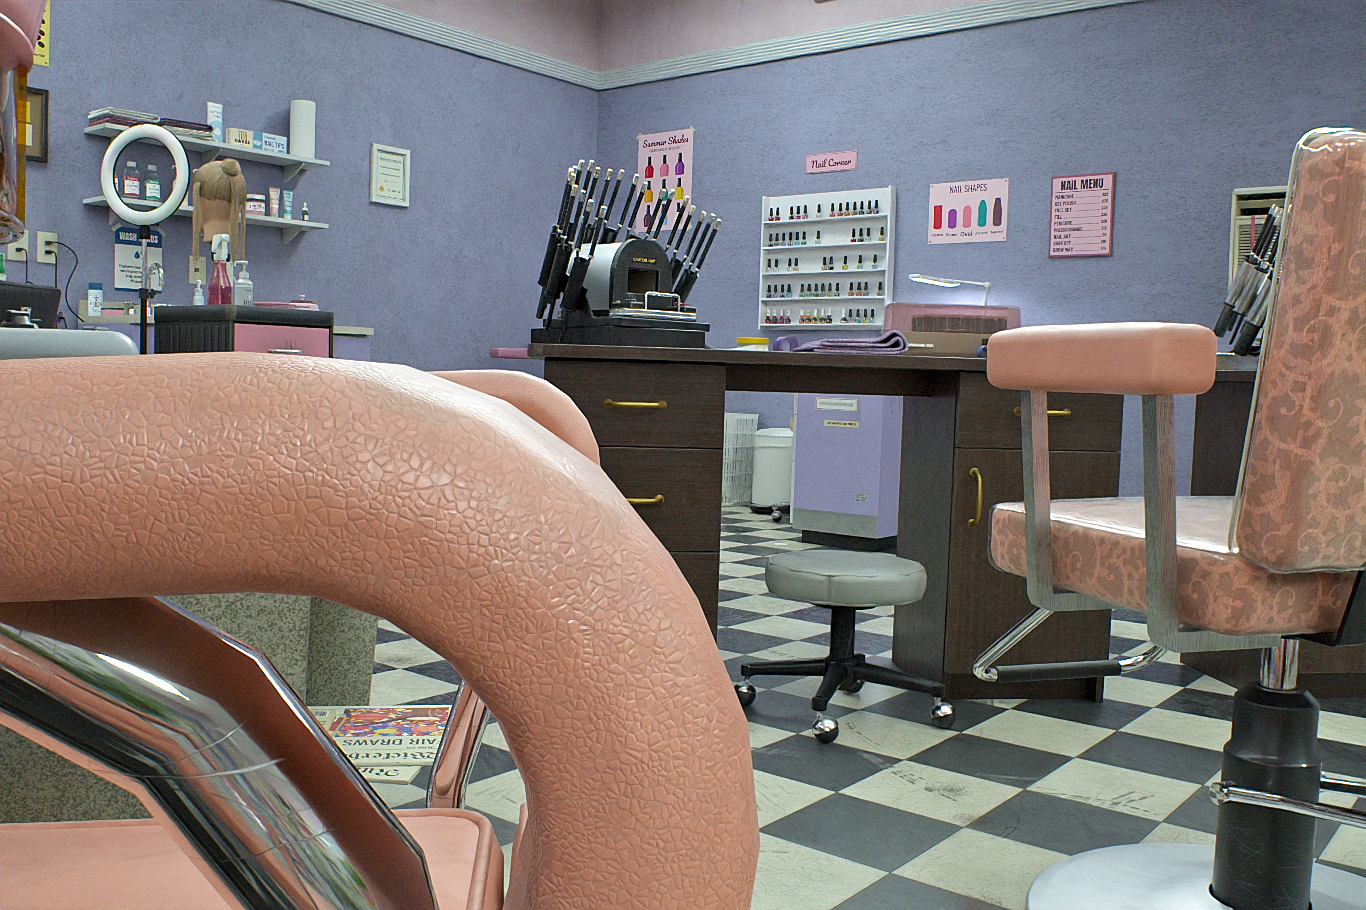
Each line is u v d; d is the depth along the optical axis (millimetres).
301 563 133
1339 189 1052
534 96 6941
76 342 1301
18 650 146
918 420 2789
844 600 2290
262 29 5556
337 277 5983
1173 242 5213
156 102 5182
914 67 5983
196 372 133
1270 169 4945
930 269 5970
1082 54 5437
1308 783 1410
